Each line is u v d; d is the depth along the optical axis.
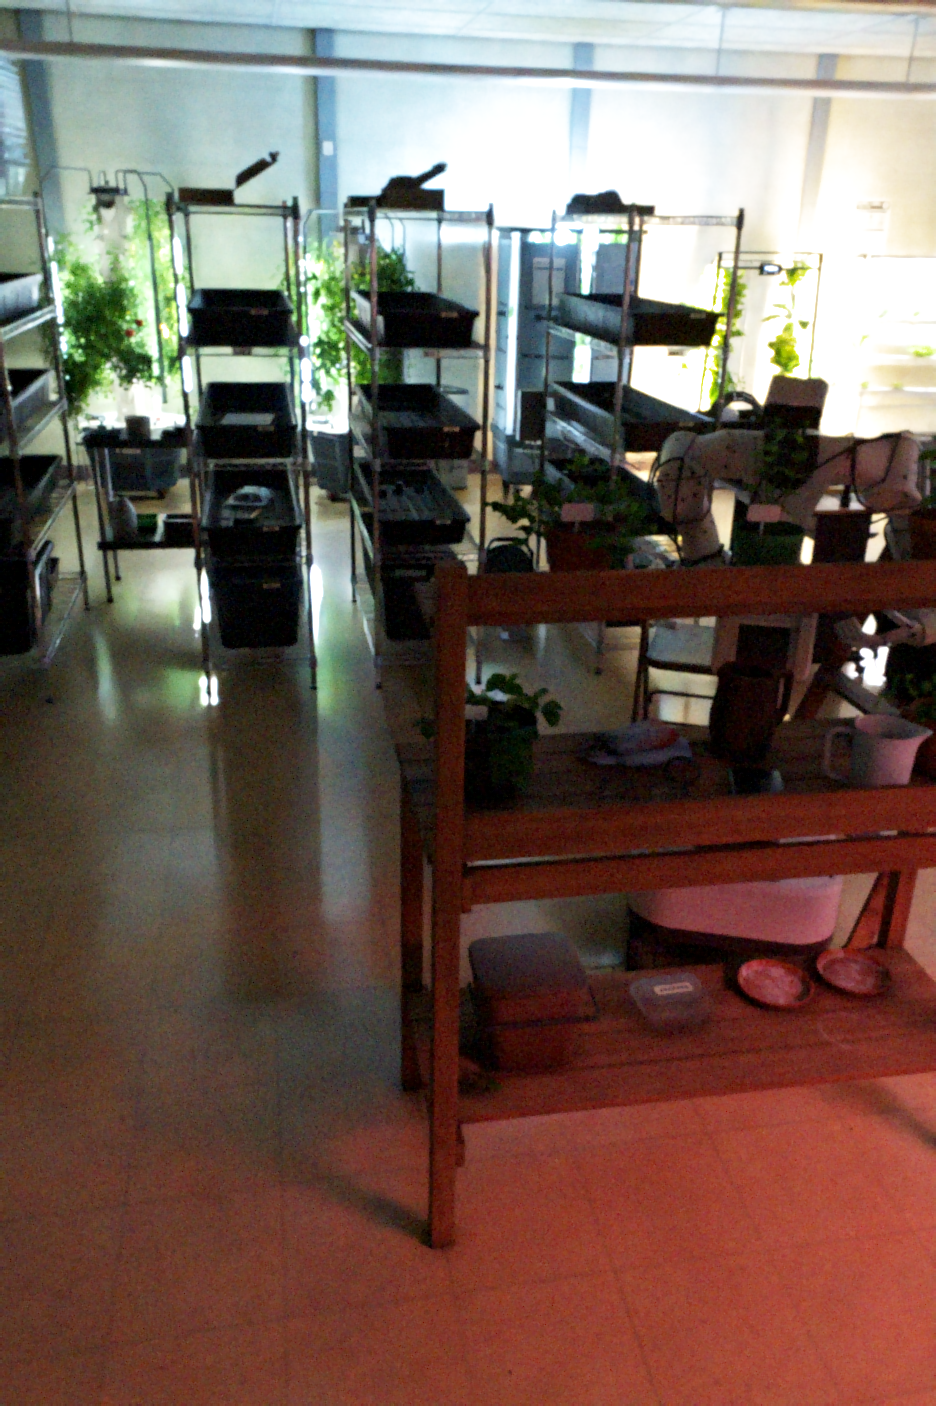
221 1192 2.289
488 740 1.978
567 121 8.076
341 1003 2.842
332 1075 2.604
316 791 3.894
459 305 4.598
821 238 8.716
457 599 1.666
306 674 4.897
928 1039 2.357
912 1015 2.427
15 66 7.375
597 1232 2.218
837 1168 2.384
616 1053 2.292
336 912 3.215
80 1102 2.513
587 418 5.104
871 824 1.981
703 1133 2.464
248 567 5.737
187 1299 2.066
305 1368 1.948
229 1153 2.383
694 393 8.477
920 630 2.338
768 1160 2.399
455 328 4.258
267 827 3.656
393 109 7.850
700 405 8.307
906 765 2.021
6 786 3.882
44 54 6.084
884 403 9.330
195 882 3.345
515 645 5.294
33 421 8.215
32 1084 2.562
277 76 7.651
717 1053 2.302
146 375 7.387
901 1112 2.540
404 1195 2.290
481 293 8.421
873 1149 2.436
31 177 7.626
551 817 1.858
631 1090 2.195
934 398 9.392
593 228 7.956
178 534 5.704
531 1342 2.001
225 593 4.629
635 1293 2.096
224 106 7.664
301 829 3.649
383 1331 2.014
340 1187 2.306
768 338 8.944
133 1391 1.907
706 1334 2.024
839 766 2.233
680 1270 2.144
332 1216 2.239
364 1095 2.547
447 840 1.825
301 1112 2.495
